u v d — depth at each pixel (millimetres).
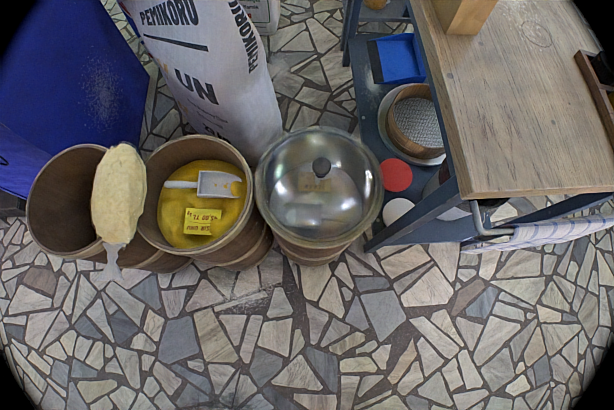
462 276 1144
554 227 477
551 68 444
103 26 1012
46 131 759
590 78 425
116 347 1060
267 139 1109
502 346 1064
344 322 1096
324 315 1103
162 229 737
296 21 1522
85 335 1069
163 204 755
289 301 1118
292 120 1344
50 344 1053
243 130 972
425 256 1167
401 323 1095
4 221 1200
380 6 1272
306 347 1070
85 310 1097
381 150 1102
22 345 1043
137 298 1116
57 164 693
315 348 1070
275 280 1139
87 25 916
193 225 729
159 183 754
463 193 403
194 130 1328
